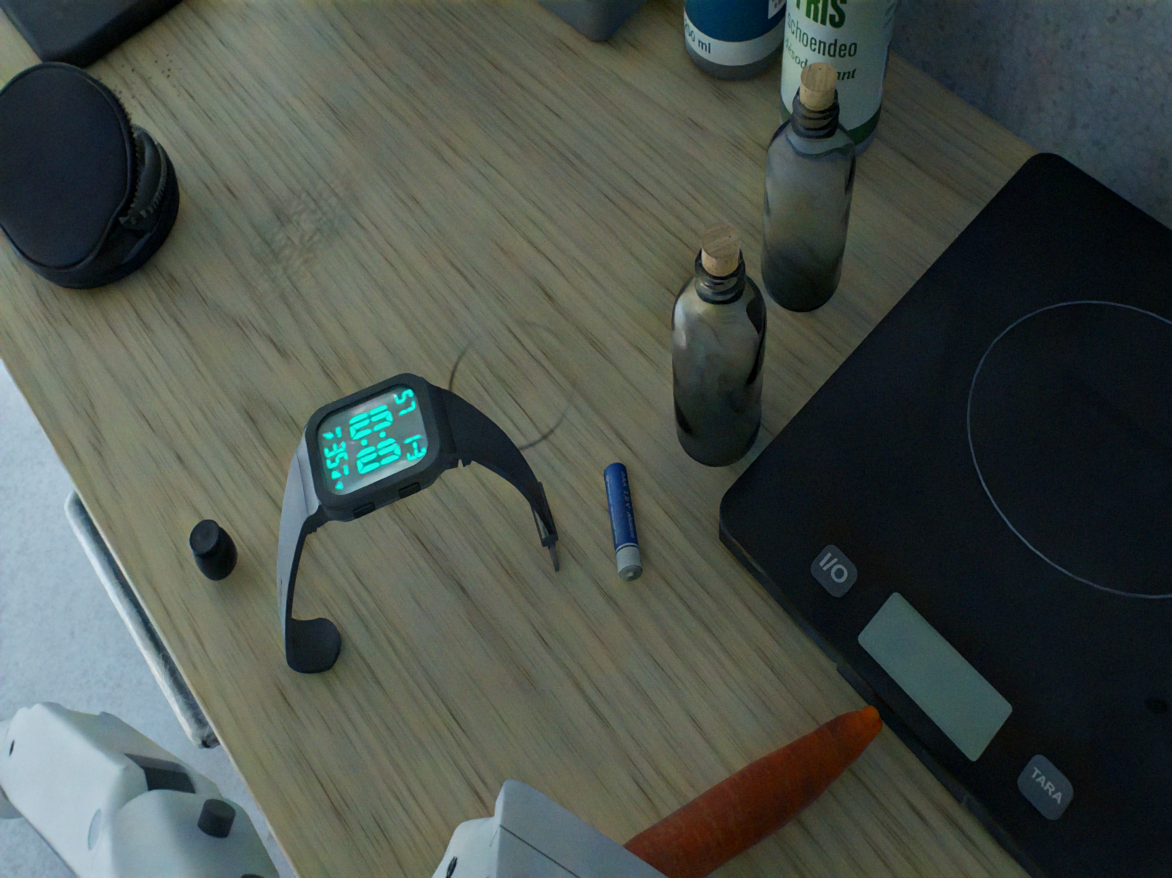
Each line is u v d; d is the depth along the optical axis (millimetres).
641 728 418
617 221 543
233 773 1331
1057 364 453
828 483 436
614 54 602
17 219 539
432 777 417
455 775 416
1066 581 407
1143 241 478
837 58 496
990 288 475
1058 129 523
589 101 586
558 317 518
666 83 587
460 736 423
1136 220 484
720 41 562
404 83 608
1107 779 372
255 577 466
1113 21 472
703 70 583
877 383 457
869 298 505
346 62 621
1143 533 413
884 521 426
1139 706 383
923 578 413
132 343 536
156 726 1370
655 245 533
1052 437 437
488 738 422
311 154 588
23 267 568
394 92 605
